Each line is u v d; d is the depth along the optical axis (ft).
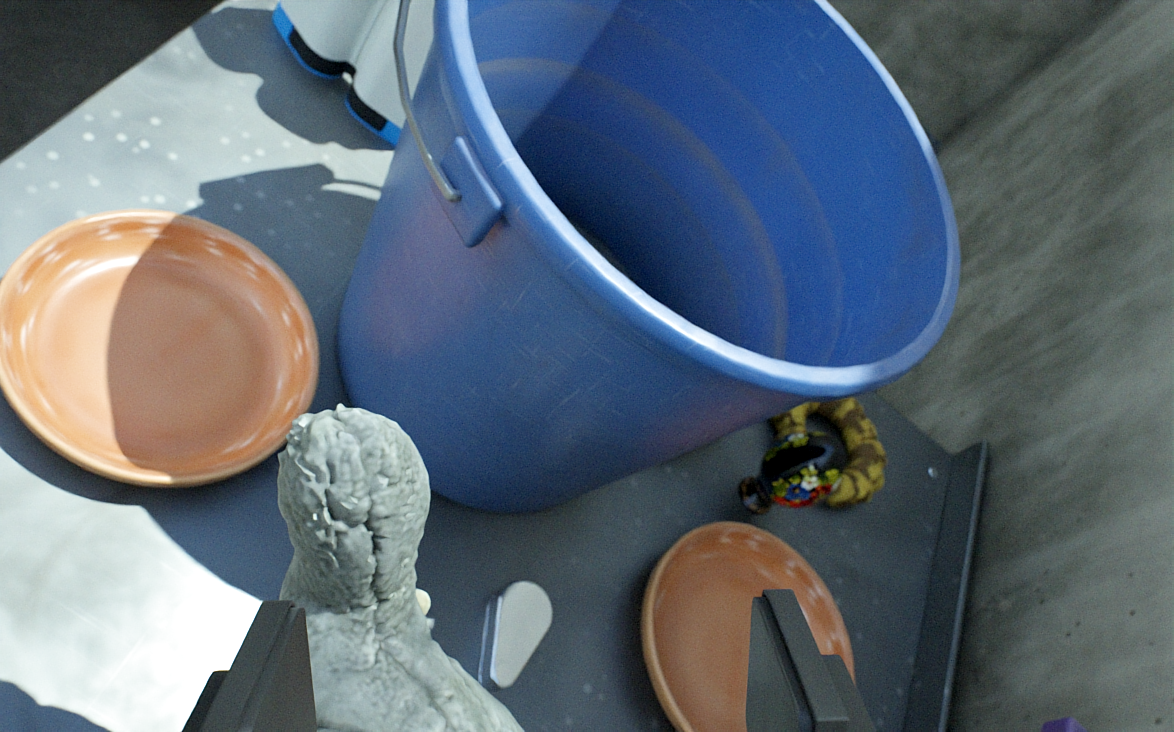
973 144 4.409
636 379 1.382
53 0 5.064
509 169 1.222
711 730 2.002
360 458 0.931
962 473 2.750
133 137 1.977
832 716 0.504
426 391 1.681
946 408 3.156
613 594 2.061
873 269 1.797
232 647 1.641
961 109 4.637
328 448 0.925
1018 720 2.096
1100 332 2.727
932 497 2.720
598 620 2.015
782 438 2.254
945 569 2.539
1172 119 3.124
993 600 2.399
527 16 1.790
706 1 1.863
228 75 2.164
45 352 1.678
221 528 1.719
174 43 2.130
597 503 2.145
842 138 1.886
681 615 2.089
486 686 1.808
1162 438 2.269
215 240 1.878
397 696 1.022
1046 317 3.005
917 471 2.738
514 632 1.843
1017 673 2.183
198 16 5.485
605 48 1.929
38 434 1.561
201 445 1.741
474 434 1.690
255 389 1.839
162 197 1.950
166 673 1.575
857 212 1.865
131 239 1.824
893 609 2.451
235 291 1.906
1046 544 2.368
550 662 1.919
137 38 5.217
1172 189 2.876
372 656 1.043
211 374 1.802
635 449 1.620
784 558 2.241
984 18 4.330
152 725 1.532
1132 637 1.986
